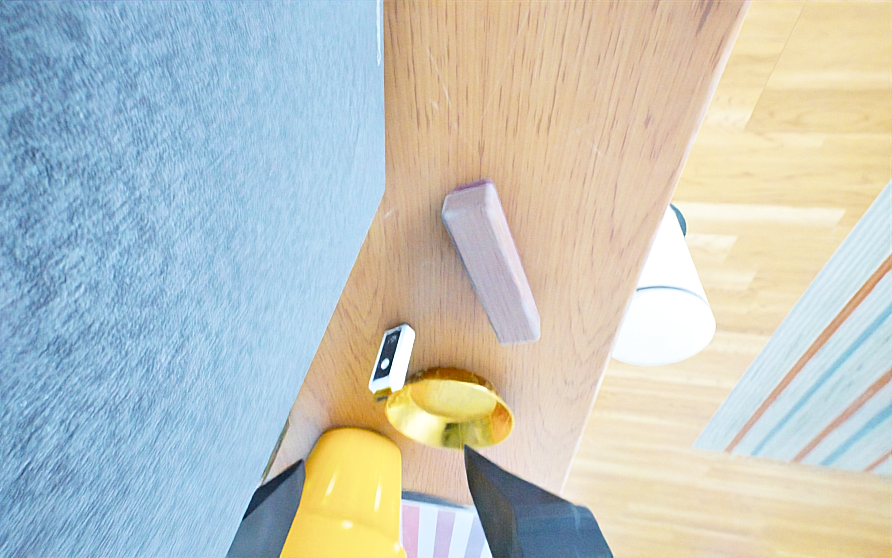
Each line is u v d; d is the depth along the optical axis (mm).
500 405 401
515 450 469
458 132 244
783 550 1872
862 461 1389
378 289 334
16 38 52
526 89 225
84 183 63
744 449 1434
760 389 1236
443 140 248
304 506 409
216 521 118
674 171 244
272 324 130
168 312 84
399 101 237
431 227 289
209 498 112
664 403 1344
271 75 108
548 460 473
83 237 64
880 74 724
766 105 768
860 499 1540
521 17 205
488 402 411
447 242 296
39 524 66
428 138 249
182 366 91
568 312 325
